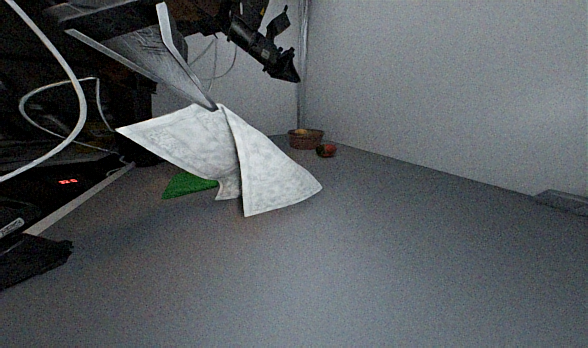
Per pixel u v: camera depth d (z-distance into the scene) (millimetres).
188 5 226
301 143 605
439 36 328
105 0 65
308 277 150
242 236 197
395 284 144
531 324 118
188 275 151
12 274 135
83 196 288
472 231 208
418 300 132
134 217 231
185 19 239
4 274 131
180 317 120
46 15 62
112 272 153
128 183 335
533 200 279
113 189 310
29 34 820
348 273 154
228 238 194
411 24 361
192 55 557
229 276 150
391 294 136
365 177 373
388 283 145
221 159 196
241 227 212
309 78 778
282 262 164
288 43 688
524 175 296
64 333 111
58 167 634
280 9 599
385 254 174
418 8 341
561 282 147
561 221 228
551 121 252
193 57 562
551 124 253
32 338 109
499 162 318
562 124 245
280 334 112
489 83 293
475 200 280
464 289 141
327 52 614
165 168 421
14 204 137
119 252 174
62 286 141
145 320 119
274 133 974
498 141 309
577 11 208
